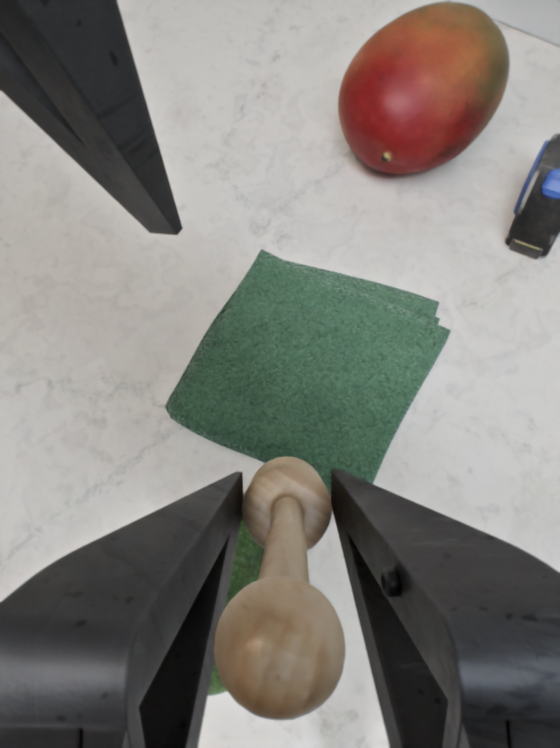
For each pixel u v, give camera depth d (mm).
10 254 486
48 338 450
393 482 383
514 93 509
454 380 408
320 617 53
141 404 421
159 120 533
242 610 54
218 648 54
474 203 466
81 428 418
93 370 436
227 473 395
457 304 432
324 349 412
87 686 66
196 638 108
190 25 582
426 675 101
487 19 427
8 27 71
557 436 386
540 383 402
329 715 334
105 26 73
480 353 414
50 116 87
